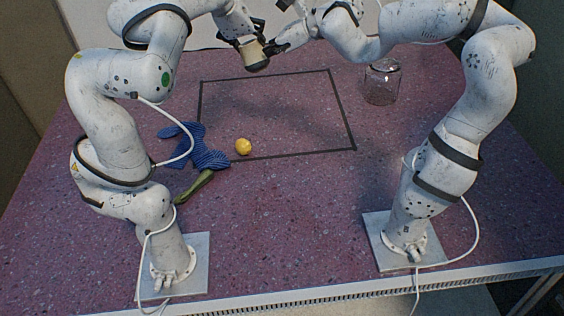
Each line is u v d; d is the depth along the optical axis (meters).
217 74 1.714
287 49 1.039
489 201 1.149
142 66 0.616
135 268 1.037
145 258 1.040
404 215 0.930
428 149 0.758
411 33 0.735
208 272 1.009
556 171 2.200
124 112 0.689
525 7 2.289
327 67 1.718
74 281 1.016
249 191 1.217
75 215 1.176
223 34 1.103
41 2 2.034
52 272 1.038
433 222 1.104
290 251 1.056
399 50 1.799
